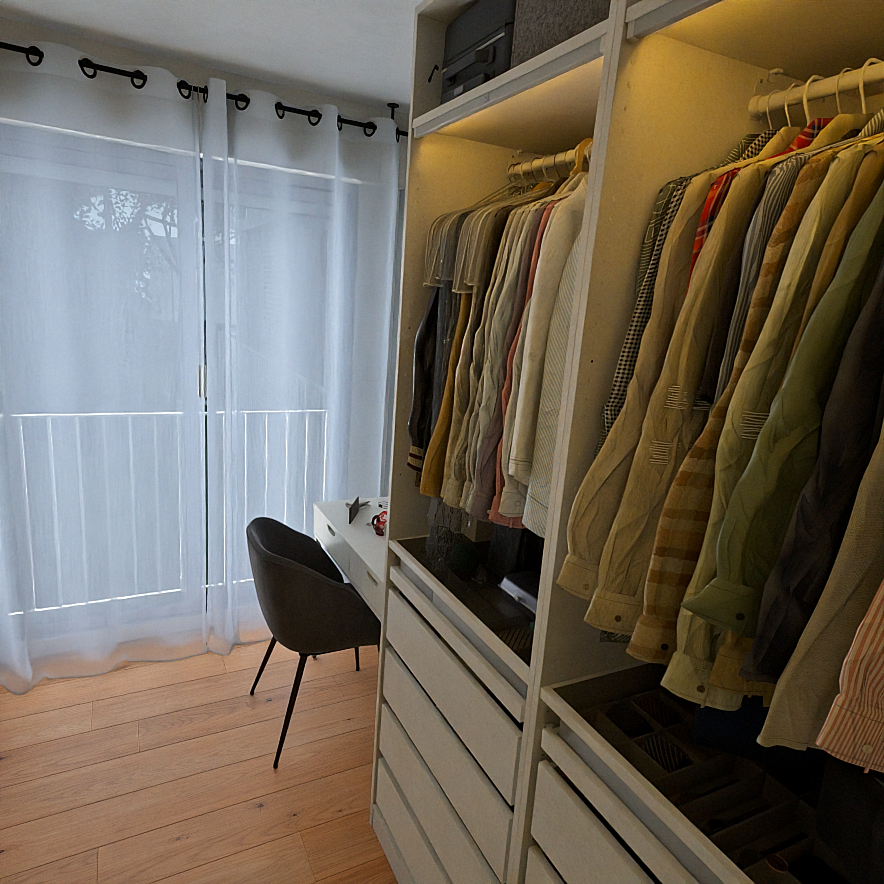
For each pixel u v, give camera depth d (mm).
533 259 1277
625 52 937
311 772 2253
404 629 1750
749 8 863
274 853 1932
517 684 1289
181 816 2041
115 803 2077
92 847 1919
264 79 2584
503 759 1309
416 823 1744
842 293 709
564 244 1139
